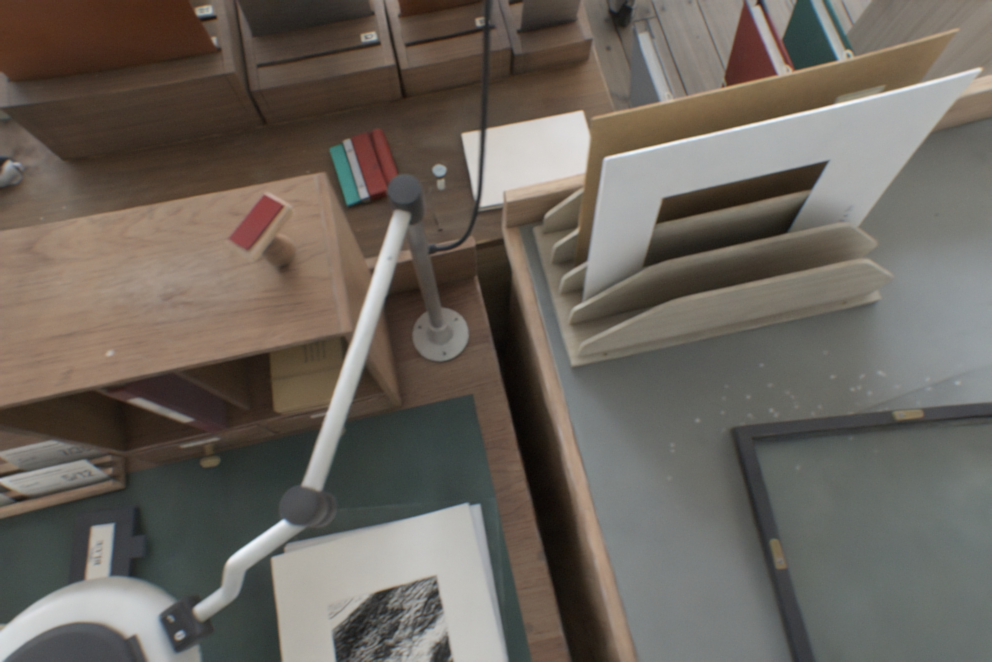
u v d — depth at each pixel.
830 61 1.269
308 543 0.873
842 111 0.598
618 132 0.617
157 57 0.978
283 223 0.573
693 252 0.788
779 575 0.700
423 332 0.974
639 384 0.793
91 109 0.994
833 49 1.253
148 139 1.076
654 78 1.265
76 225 0.649
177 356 0.602
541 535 1.595
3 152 1.095
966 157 0.879
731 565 0.725
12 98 0.969
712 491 0.750
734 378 0.793
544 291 0.838
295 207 0.650
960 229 0.847
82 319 0.617
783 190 0.755
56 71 0.972
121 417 0.849
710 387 0.790
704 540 0.734
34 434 0.687
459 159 1.070
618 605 0.716
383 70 1.038
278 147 1.087
